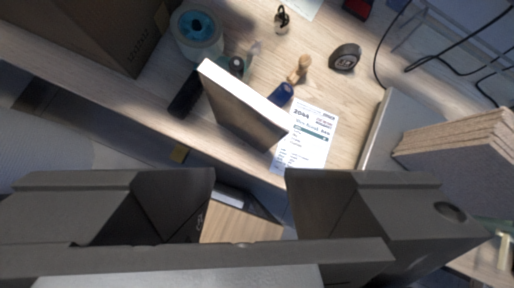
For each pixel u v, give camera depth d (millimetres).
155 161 1205
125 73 368
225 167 1285
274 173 427
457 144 290
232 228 412
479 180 312
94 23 265
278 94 414
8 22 358
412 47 544
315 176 73
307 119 455
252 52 447
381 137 414
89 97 371
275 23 466
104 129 1168
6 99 975
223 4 445
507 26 523
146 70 397
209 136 408
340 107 478
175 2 404
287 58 463
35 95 1083
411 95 525
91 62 378
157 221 51
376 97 502
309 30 483
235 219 415
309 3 490
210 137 408
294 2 482
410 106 438
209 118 412
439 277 1522
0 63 897
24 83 1014
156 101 394
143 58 383
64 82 365
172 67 408
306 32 481
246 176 1307
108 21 283
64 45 352
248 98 215
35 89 1070
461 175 327
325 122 464
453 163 317
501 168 269
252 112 227
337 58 442
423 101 531
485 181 306
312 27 486
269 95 409
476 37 464
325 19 496
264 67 449
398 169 414
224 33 438
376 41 521
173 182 62
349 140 473
